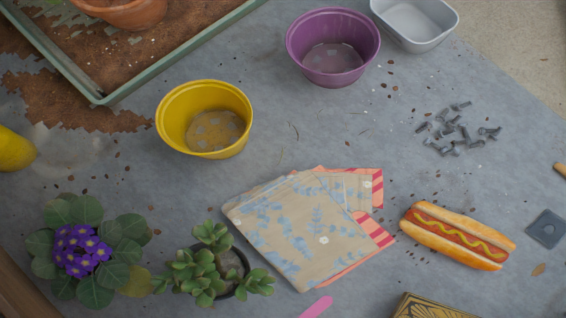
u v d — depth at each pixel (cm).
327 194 89.1
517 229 89.3
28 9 102.9
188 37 100.1
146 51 99.5
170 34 100.4
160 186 92.2
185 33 100.4
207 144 94.5
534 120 95.4
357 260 85.7
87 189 92.0
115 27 101.4
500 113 95.8
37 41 96.2
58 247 76.7
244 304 85.9
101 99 96.5
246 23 101.8
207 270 74.8
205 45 100.4
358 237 86.6
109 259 81.9
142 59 99.0
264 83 98.0
